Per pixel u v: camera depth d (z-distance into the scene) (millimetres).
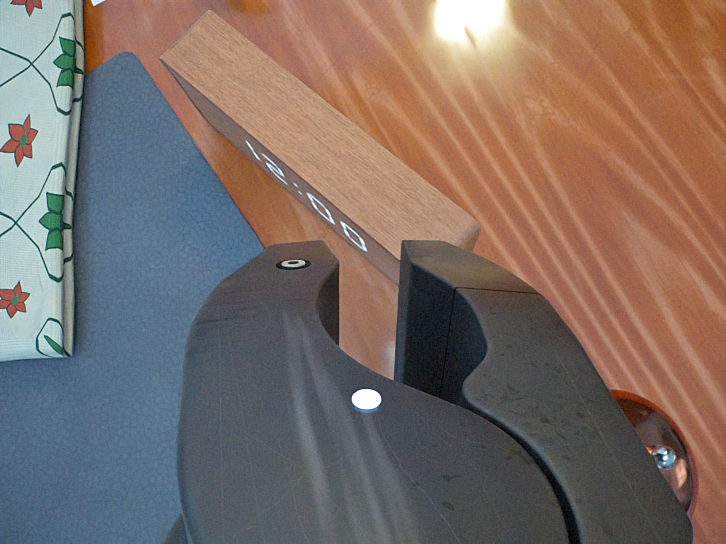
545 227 312
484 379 91
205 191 332
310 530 67
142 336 315
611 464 76
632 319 297
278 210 328
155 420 303
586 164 319
